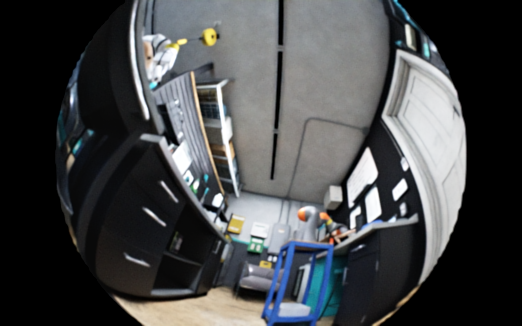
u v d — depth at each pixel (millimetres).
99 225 201
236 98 2095
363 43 1038
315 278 1228
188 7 1030
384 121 1387
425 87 533
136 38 184
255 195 3703
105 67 158
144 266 373
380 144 1487
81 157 429
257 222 3188
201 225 1176
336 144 2217
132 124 333
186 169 1692
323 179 2846
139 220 422
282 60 1536
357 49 1138
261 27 1284
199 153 1976
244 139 2614
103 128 413
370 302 254
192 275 981
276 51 1493
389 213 1021
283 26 1202
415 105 793
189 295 803
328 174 2718
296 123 2162
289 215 3300
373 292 307
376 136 1607
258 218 3260
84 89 223
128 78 255
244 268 1710
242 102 2123
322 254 1263
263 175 3176
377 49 995
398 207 894
